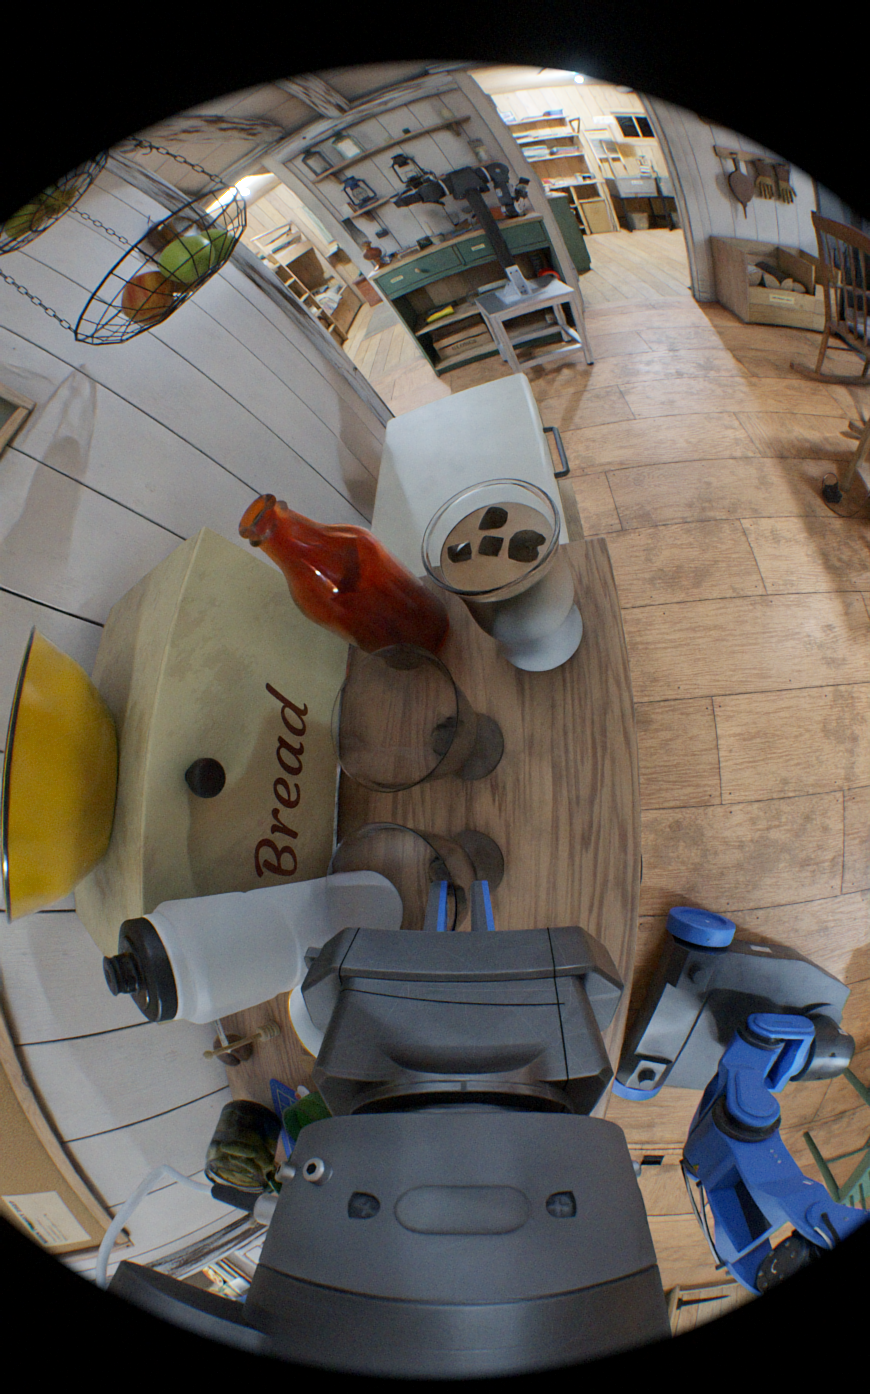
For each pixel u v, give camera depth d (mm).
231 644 254
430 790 324
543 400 1442
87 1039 227
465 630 339
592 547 298
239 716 260
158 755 199
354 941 122
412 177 556
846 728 722
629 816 249
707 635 989
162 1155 214
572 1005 91
